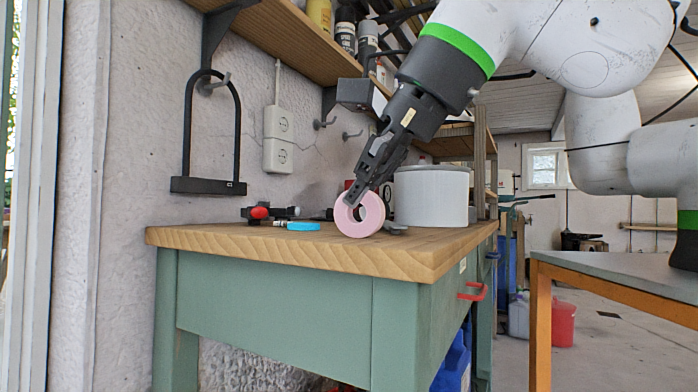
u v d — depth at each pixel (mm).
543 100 2979
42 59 543
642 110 3208
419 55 371
